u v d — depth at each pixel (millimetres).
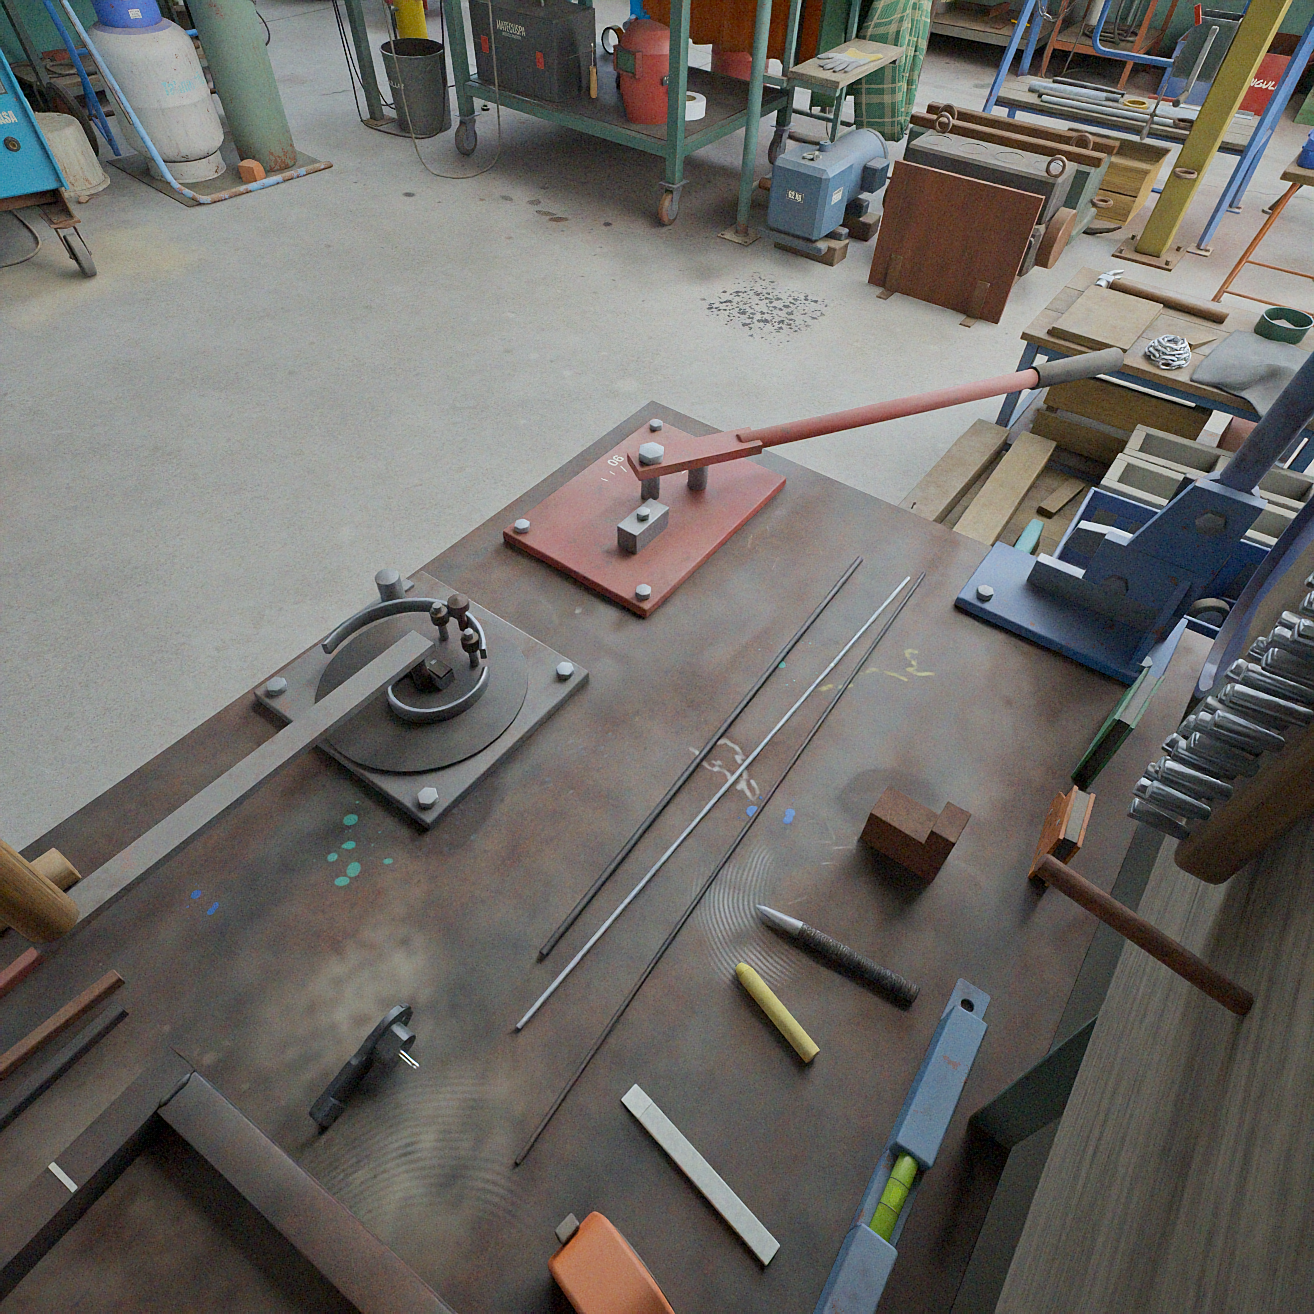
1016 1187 626
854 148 3127
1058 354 2055
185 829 562
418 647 673
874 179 3135
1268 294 3108
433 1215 481
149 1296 457
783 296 3034
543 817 649
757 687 732
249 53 3313
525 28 3372
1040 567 804
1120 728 635
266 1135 485
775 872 624
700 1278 466
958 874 627
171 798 652
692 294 3026
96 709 1749
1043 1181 260
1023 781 683
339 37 4888
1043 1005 567
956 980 576
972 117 3314
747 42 3804
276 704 699
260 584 2000
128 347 2666
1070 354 2018
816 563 849
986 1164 506
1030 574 815
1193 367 1952
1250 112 4331
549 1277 465
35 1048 529
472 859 624
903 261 2978
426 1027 546
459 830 637
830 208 3034
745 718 717
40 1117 510
